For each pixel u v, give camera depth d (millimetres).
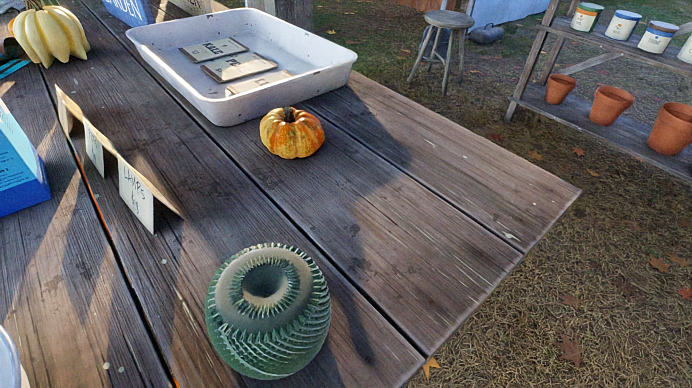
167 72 480
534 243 336
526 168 427
